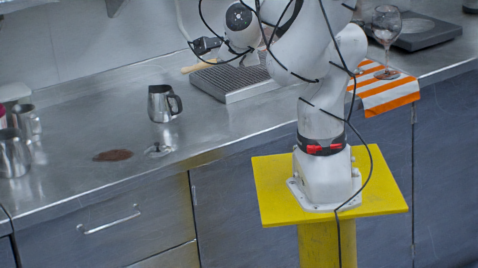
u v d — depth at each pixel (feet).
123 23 8.828
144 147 7.501
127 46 8.942
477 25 9.644
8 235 6.920
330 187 6.159
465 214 9.646
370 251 9.010
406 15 9.768
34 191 6.927
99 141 7.711
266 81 8.389
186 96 8.518
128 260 7.373
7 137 7.319
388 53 9.098
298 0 6.307
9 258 6.744
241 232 7.957
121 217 7.182
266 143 7.753
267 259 8.253
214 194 7.632
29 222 6.644
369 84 8.342
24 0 7.261
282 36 5.990
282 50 5.881
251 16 6.446
